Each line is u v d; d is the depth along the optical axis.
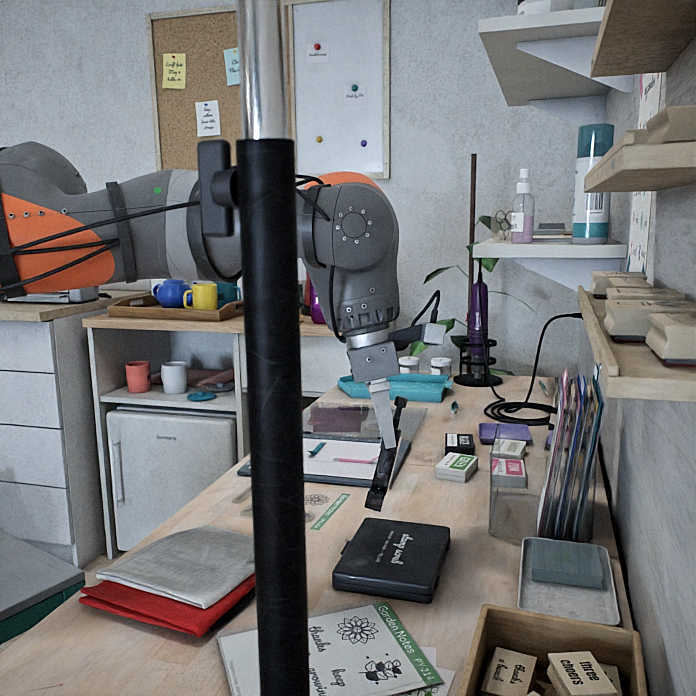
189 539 0.855
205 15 2.369
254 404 0.308
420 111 2.232
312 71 2.299
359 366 0.809
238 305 2.369
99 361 2.254
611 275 0.681
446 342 2.356
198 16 2.377
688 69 0.584
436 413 1.436
